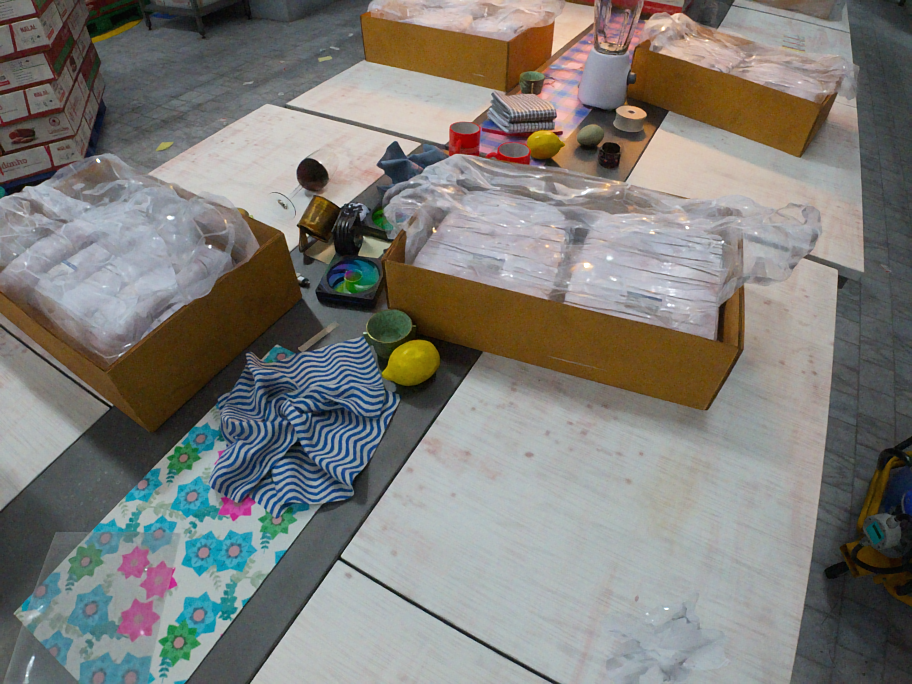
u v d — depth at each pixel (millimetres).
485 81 1736
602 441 843
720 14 2415
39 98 2491
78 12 3001
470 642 645
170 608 662
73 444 832
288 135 1533
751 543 724
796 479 790
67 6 2714
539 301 830
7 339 989
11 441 831
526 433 854
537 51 1814
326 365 942
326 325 1015
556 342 884
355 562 714
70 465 805
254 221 971
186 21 5042
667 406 887
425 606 676
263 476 797
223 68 4107
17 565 691
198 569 699
